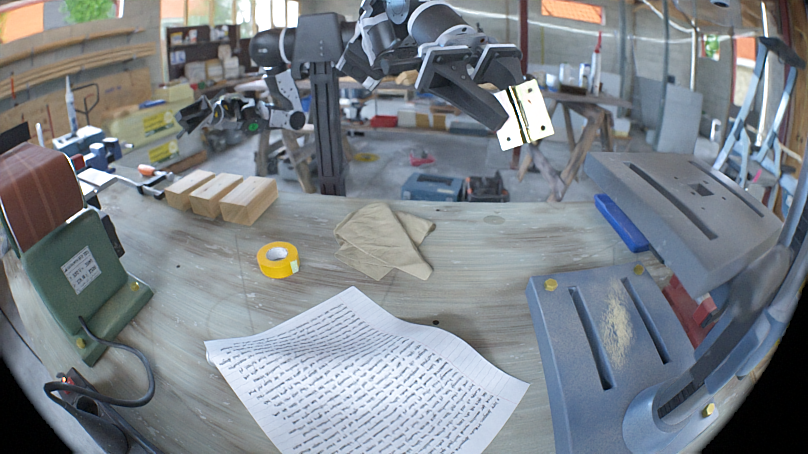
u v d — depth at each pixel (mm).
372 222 492
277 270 368
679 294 210
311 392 199
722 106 3012
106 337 169
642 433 58
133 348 181
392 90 6309
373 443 152
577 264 361
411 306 330
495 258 407
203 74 3707
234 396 181
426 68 247
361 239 455
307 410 182
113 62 2229
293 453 131
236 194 521
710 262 66
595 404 125
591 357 180
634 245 338
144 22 2738
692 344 130
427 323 301
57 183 129
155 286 304
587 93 1822
